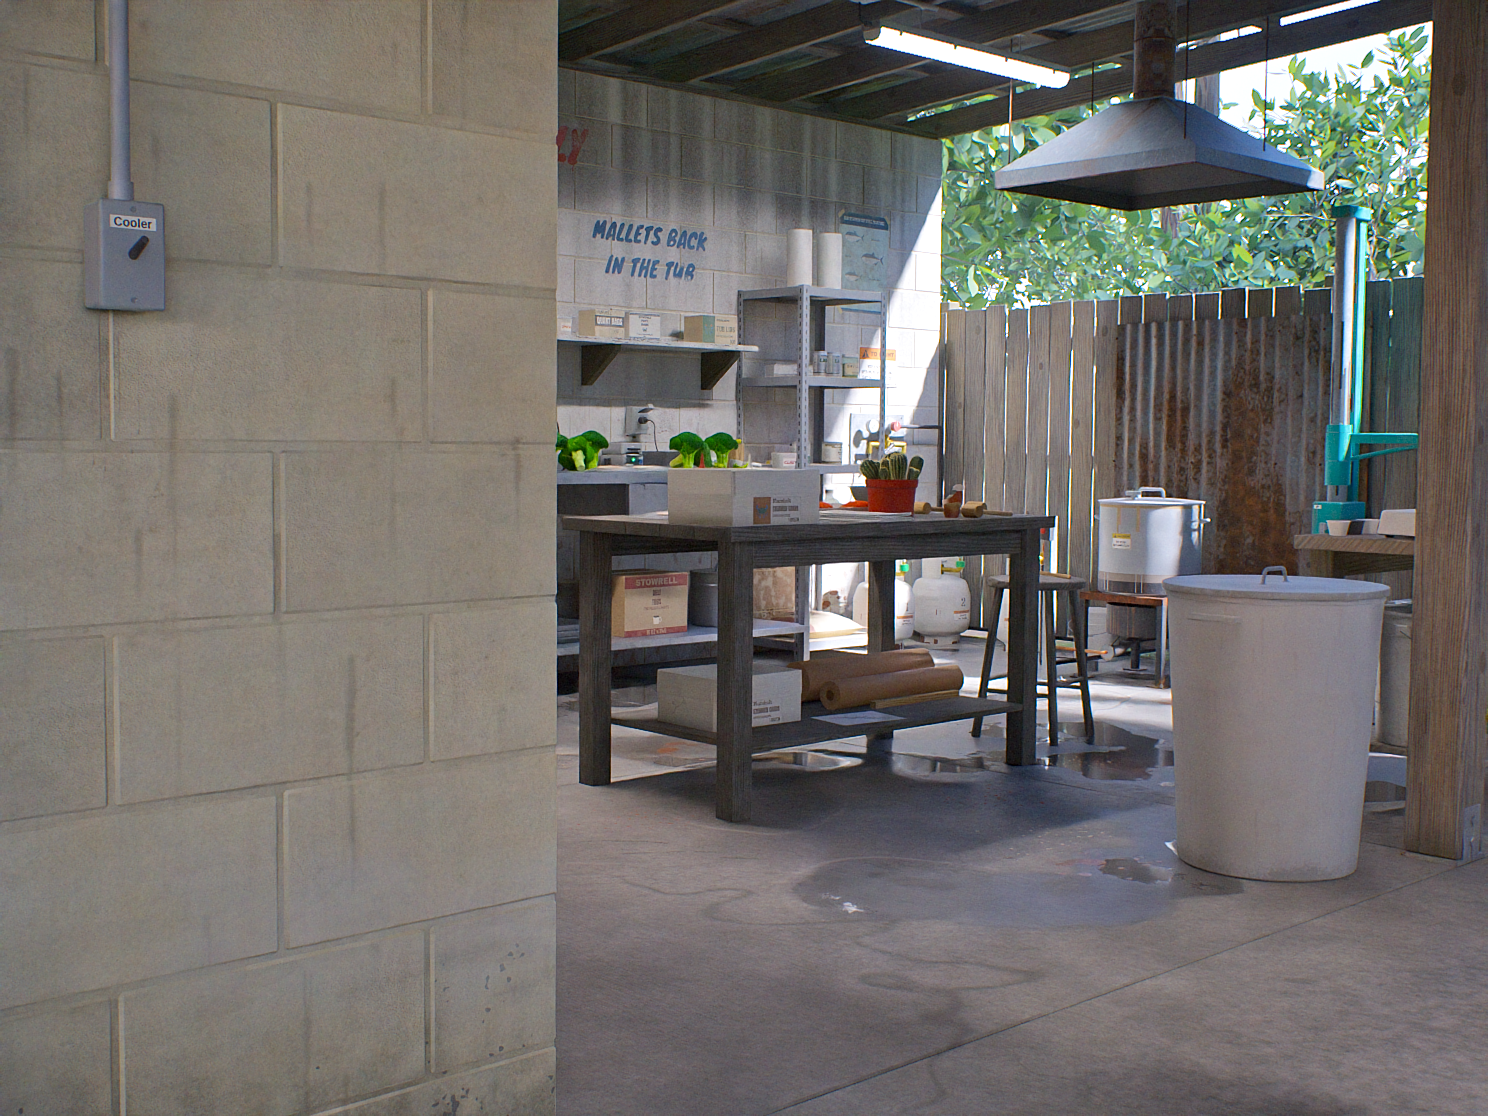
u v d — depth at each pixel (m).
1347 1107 2.638
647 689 7.027
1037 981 3.247
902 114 9.444
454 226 2.138
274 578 2.002
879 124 8.735
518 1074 2.278
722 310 8.037
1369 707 4.041
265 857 2.009
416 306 2.109
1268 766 3.974
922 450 9.048
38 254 1.799
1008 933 3.565
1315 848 3.994
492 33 2.161
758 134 8.132
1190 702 4.097
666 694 4.993
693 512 4.638
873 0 6.542
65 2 1.800
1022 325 8.783
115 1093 1.905
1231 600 3.967
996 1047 2.889
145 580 1.893
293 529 2.012
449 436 2.150
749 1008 3.078
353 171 2.039
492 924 2.236
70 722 1.845
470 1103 2.227
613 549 5.073
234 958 1.989
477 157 2.156
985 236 15.760
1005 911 3.733
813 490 4.735
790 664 5.418
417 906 2.155
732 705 4.565
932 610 8.660
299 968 2.047
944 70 8.522
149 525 1.893
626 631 7.139
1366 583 4.191
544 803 2.281
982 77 8.172
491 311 2.183
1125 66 8.317
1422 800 4.229
